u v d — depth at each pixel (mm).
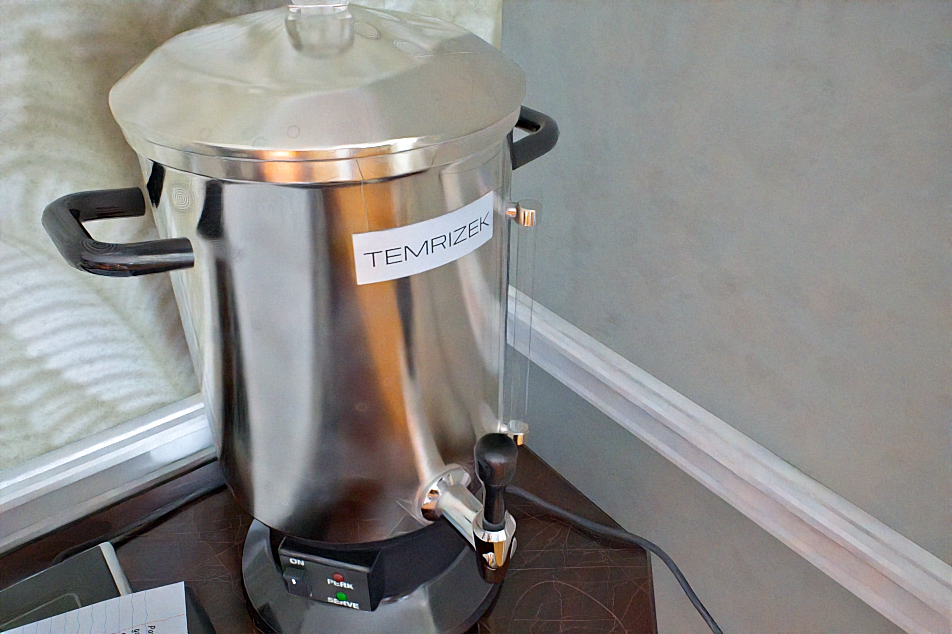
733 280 497
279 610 444
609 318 611
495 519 336
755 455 520
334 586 416
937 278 391
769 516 533
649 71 494
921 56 362
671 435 585
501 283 355
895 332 420
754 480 514
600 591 478
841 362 453
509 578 486
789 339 477
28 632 403
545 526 522
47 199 447
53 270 467
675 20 465
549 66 567
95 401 525
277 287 291
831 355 457
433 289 309
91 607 416
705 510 598
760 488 512
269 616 445
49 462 513
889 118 383
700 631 658
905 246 399
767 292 479
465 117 276
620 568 493
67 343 494
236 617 462
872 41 377
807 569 533
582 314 638
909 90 371
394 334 311
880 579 474
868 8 374
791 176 438
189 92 269
